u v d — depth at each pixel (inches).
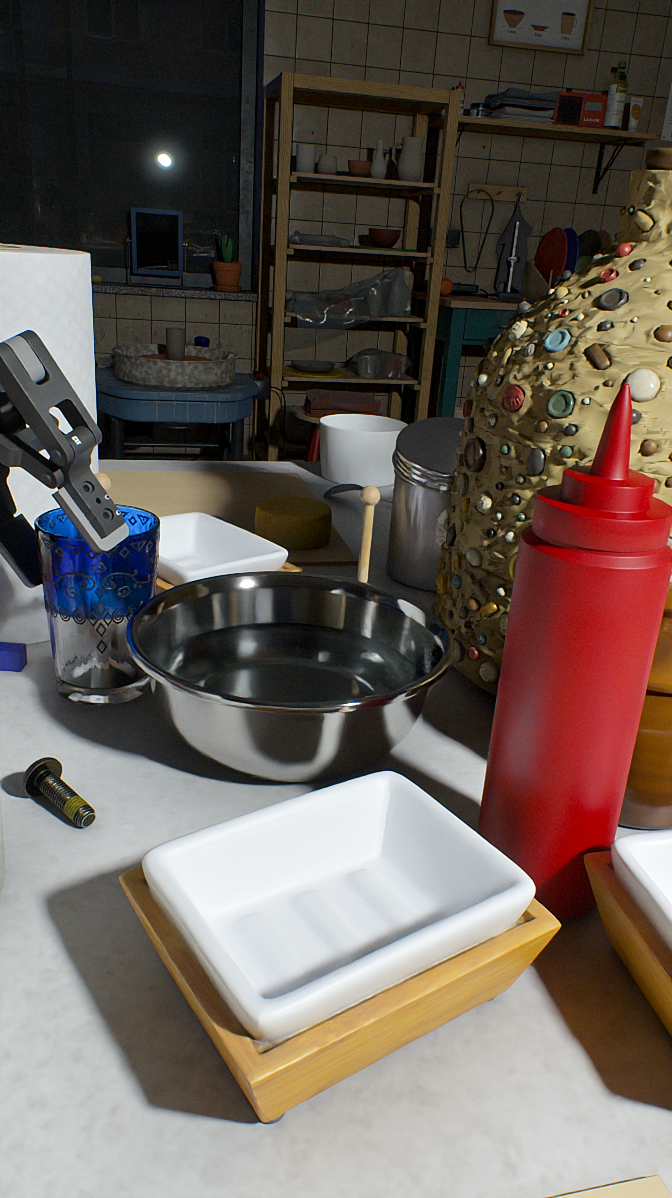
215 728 16.45
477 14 155.19
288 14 148.89
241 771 17.14
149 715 19.73
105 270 162.86
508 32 157.15
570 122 157.56
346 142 157.83
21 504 21.28
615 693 12.98
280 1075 10.13
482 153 163.59
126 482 36.48
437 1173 10.57
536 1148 10.94
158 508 33.47
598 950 14.03
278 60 150.94
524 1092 11.63
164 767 17.89
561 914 14.39
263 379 144.22
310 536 29.97
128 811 16.50
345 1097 11.38
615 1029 12.65
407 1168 10.60
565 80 162.27
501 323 154.29
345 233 163.32
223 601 20.95
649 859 13.46
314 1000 10.37
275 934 12.51
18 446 17.17
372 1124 11.07
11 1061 11.58
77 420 17.09
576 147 166.97
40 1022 12.14
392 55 154.51
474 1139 10.99
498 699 14.16
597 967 13.70
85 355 21.68
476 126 154.60
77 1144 10.63
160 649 19.40
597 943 14.17
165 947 11.52
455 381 156.12
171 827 16.14
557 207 170.21
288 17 149.04
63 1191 10.13
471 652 20.95
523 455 18.98
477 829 15.31
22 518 19.99
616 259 19.02
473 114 152.96
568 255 163.42
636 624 12.63
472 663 21.06
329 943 12.50
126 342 161.82
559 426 18.24
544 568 12.68
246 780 17.65
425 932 11.32
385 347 172.65
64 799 16.08
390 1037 11.42
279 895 13.33
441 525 23.41
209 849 12.88
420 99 140.47
